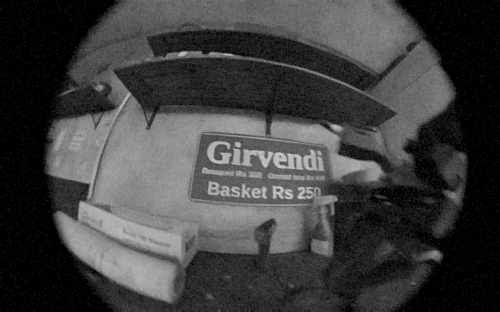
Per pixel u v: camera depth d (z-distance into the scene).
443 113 0.050
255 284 0.210
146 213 0.372
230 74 0.390
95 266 0.083
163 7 0.634
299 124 0.599
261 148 0.512
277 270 0.273
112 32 0.631
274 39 0.458
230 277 0.231
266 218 0.440
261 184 0.466
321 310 0.115
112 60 0.632
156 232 0.228
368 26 0.704
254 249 0.397
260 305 0.144
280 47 0.497
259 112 0.586
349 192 0.401
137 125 0.477
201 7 0.744
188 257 0.261
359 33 0.825
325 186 0.499
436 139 0.060
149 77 0.353
